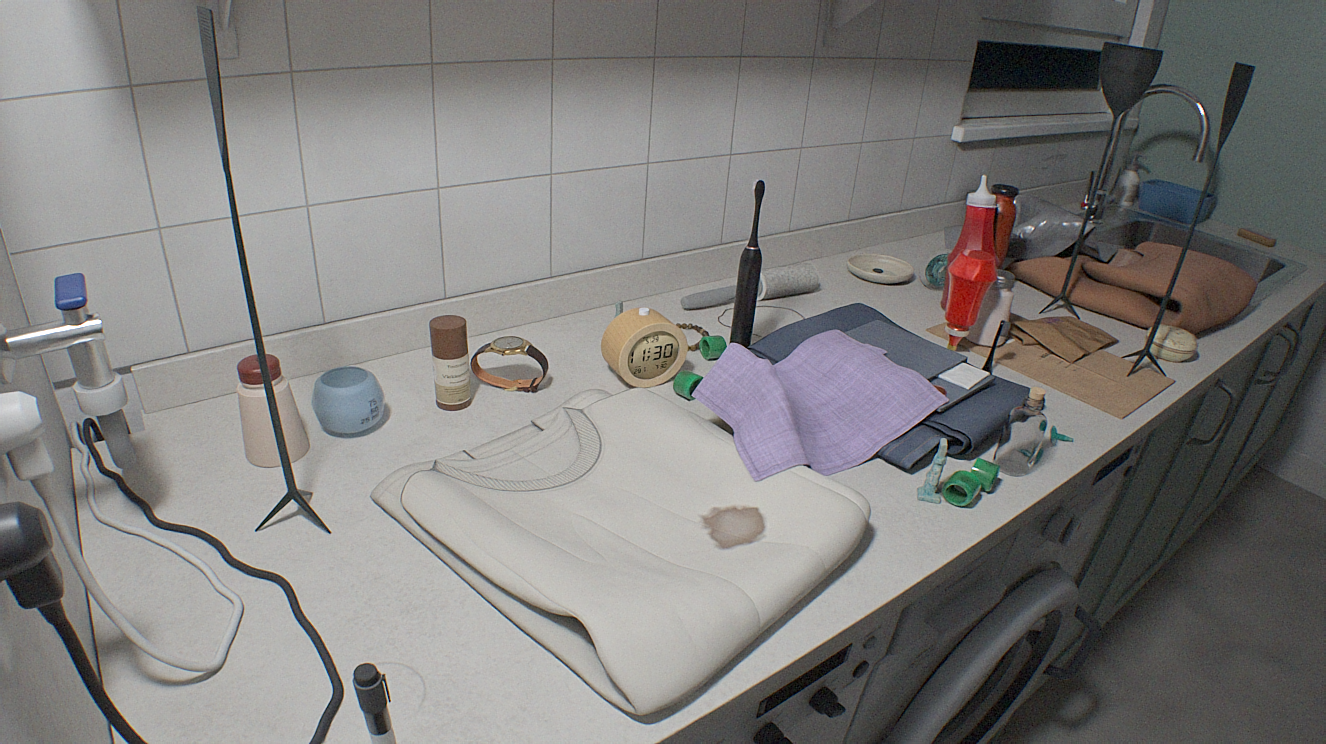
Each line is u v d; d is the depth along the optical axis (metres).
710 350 0.953
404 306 0.926
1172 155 1.896
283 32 0.710
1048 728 1.473
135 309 0.740
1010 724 1.484
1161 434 1.086
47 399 0.670
